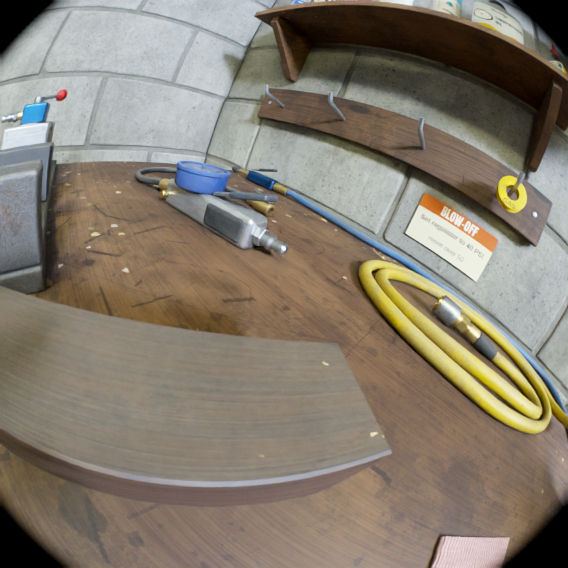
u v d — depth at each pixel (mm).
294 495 54
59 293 93
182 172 203
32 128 116
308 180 521
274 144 558
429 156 336
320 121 447
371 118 381
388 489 70
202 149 700
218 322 129
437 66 276
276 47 484
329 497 64
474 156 283
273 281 186
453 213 347
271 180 494
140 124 499
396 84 343
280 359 60
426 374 148
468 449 92
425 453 89
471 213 328
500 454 87
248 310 147
